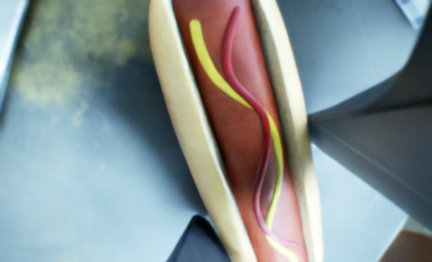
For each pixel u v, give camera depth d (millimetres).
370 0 120
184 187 132
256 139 95
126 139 119
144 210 132
